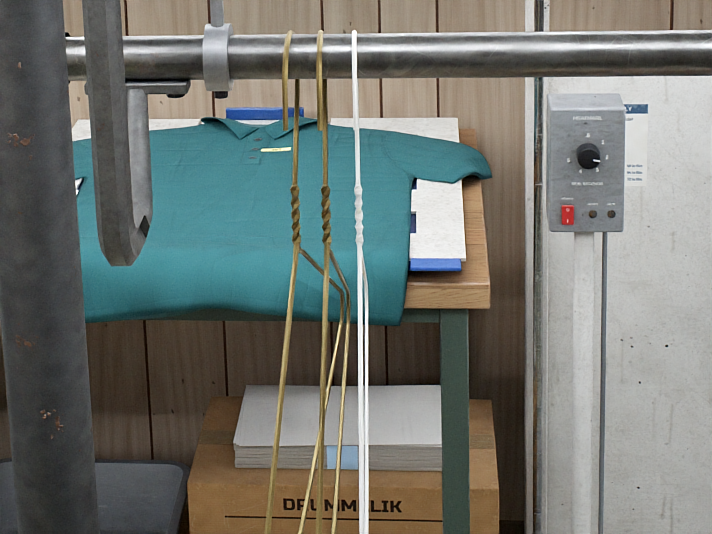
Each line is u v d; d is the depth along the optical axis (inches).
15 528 117.61
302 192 100.78
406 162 105.27
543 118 102.29
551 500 110.60
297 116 27.89
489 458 106.03
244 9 115.94
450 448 94.13
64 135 19.71
